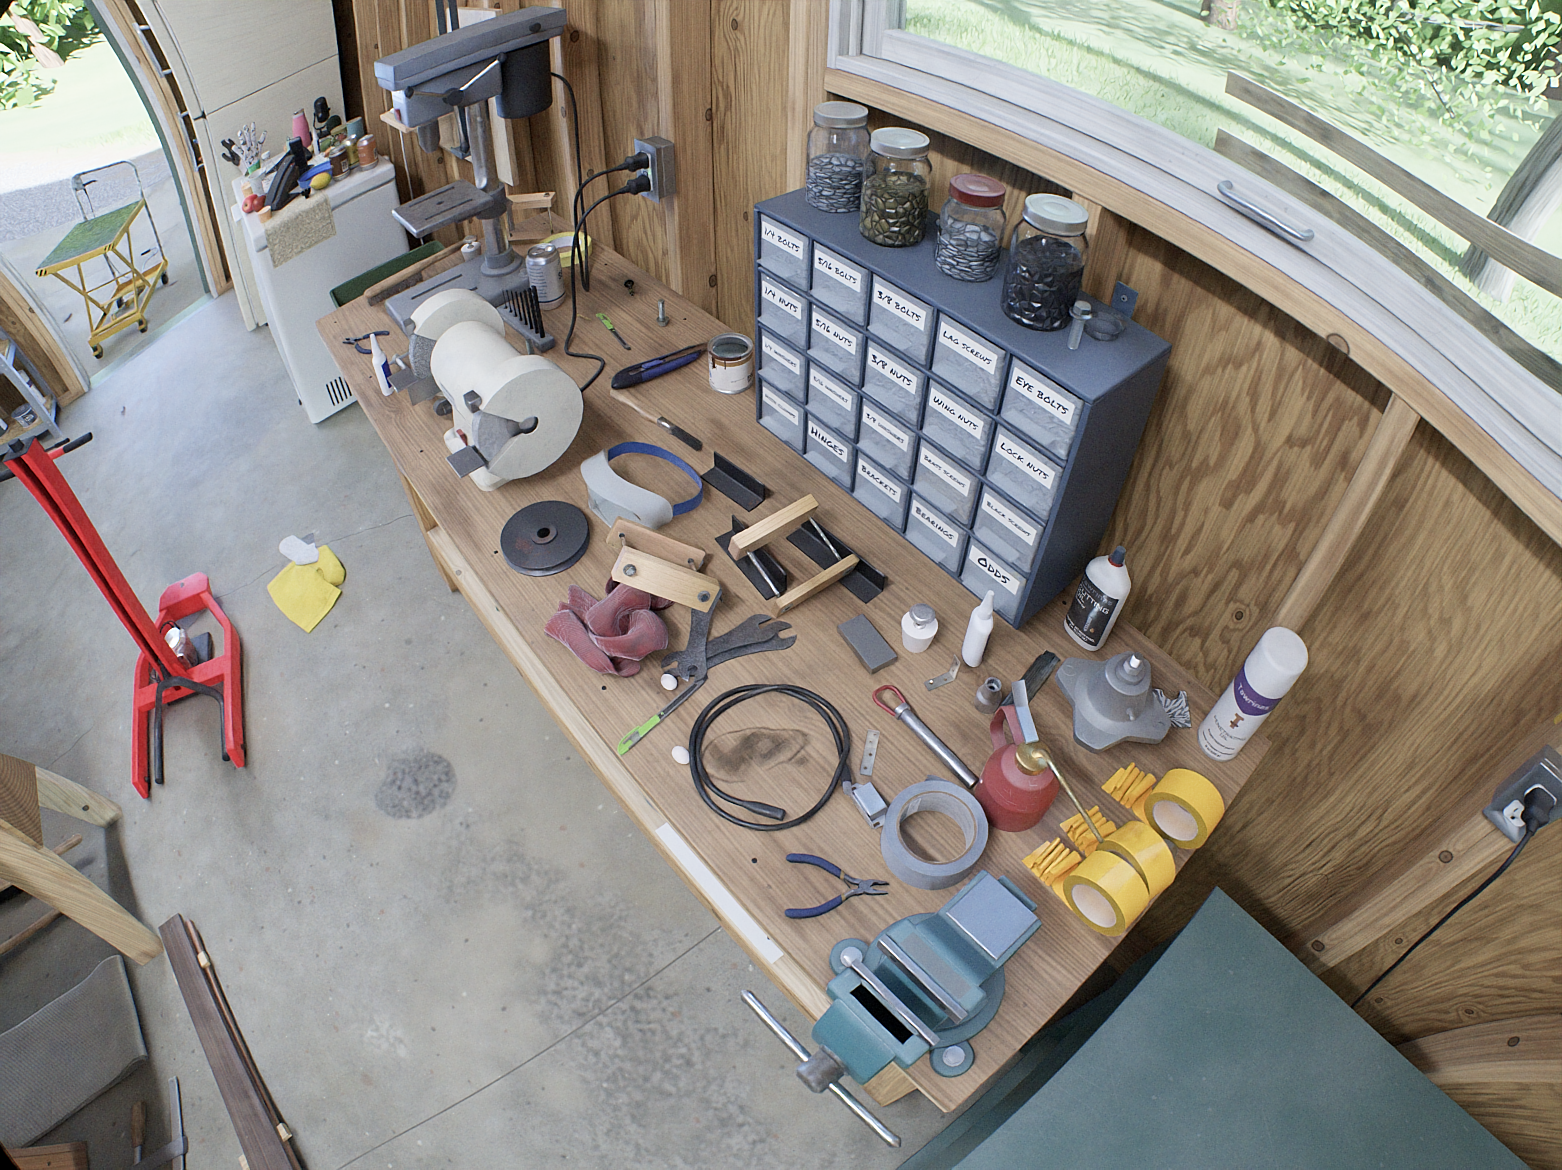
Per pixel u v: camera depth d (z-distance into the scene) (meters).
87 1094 1.189
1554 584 0.601
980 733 0.992
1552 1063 0.729
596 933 1.649
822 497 1.233
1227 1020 0.748
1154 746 0.980
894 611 1.105
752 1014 1.553
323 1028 1.409
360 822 1.763
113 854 1.564
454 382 1.135
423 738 1.923
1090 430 0.799
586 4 1.381
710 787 0.933
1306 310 0.678
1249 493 0.947
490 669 2.060
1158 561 1.128
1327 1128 0.632
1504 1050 0.801
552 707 1.720
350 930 1.584
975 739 0.987
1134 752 0.975
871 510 1.150
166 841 1.628
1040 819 0.909
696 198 1.458
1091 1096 0.708
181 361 3.040
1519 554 0.632
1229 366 0.881
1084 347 0.813
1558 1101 0.830
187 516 2.385
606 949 1.627
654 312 1.536
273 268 2.118
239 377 2.900
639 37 1.370
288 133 2.567
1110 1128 0.680
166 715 1.879
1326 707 0.985
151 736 1.826
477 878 1.707
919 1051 0.613
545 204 1.648
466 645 2.104
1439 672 0.795
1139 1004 0.774
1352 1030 0.708
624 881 1.729
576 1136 1.347
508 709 1.989
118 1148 1.146
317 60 2.417
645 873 1.743
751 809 0.914
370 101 2.734
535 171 2.007
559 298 1.532
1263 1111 0.662
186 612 2.075
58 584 2.159
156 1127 1.175
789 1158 1.348
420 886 1.679
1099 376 0.782
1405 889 0.854
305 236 2.141
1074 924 0.838
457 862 1.726
